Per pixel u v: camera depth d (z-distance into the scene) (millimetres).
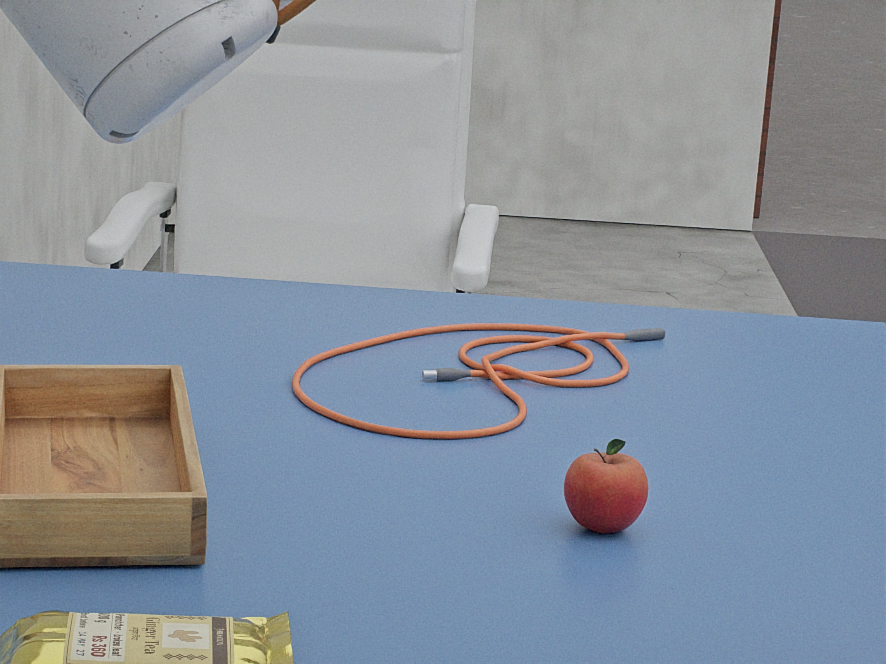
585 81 6486
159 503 1341
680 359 1927
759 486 1588
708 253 6259
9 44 3886
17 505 1324
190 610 1293
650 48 6452
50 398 1613
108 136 898
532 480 1571
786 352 1974
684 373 1882
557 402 1771
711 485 1584
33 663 1145
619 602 1347
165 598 1310
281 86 3333
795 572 1417
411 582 1359
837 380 1889
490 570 1388
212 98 3345
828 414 1784
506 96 6507
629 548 1443
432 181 3345
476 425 1695
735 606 1352
